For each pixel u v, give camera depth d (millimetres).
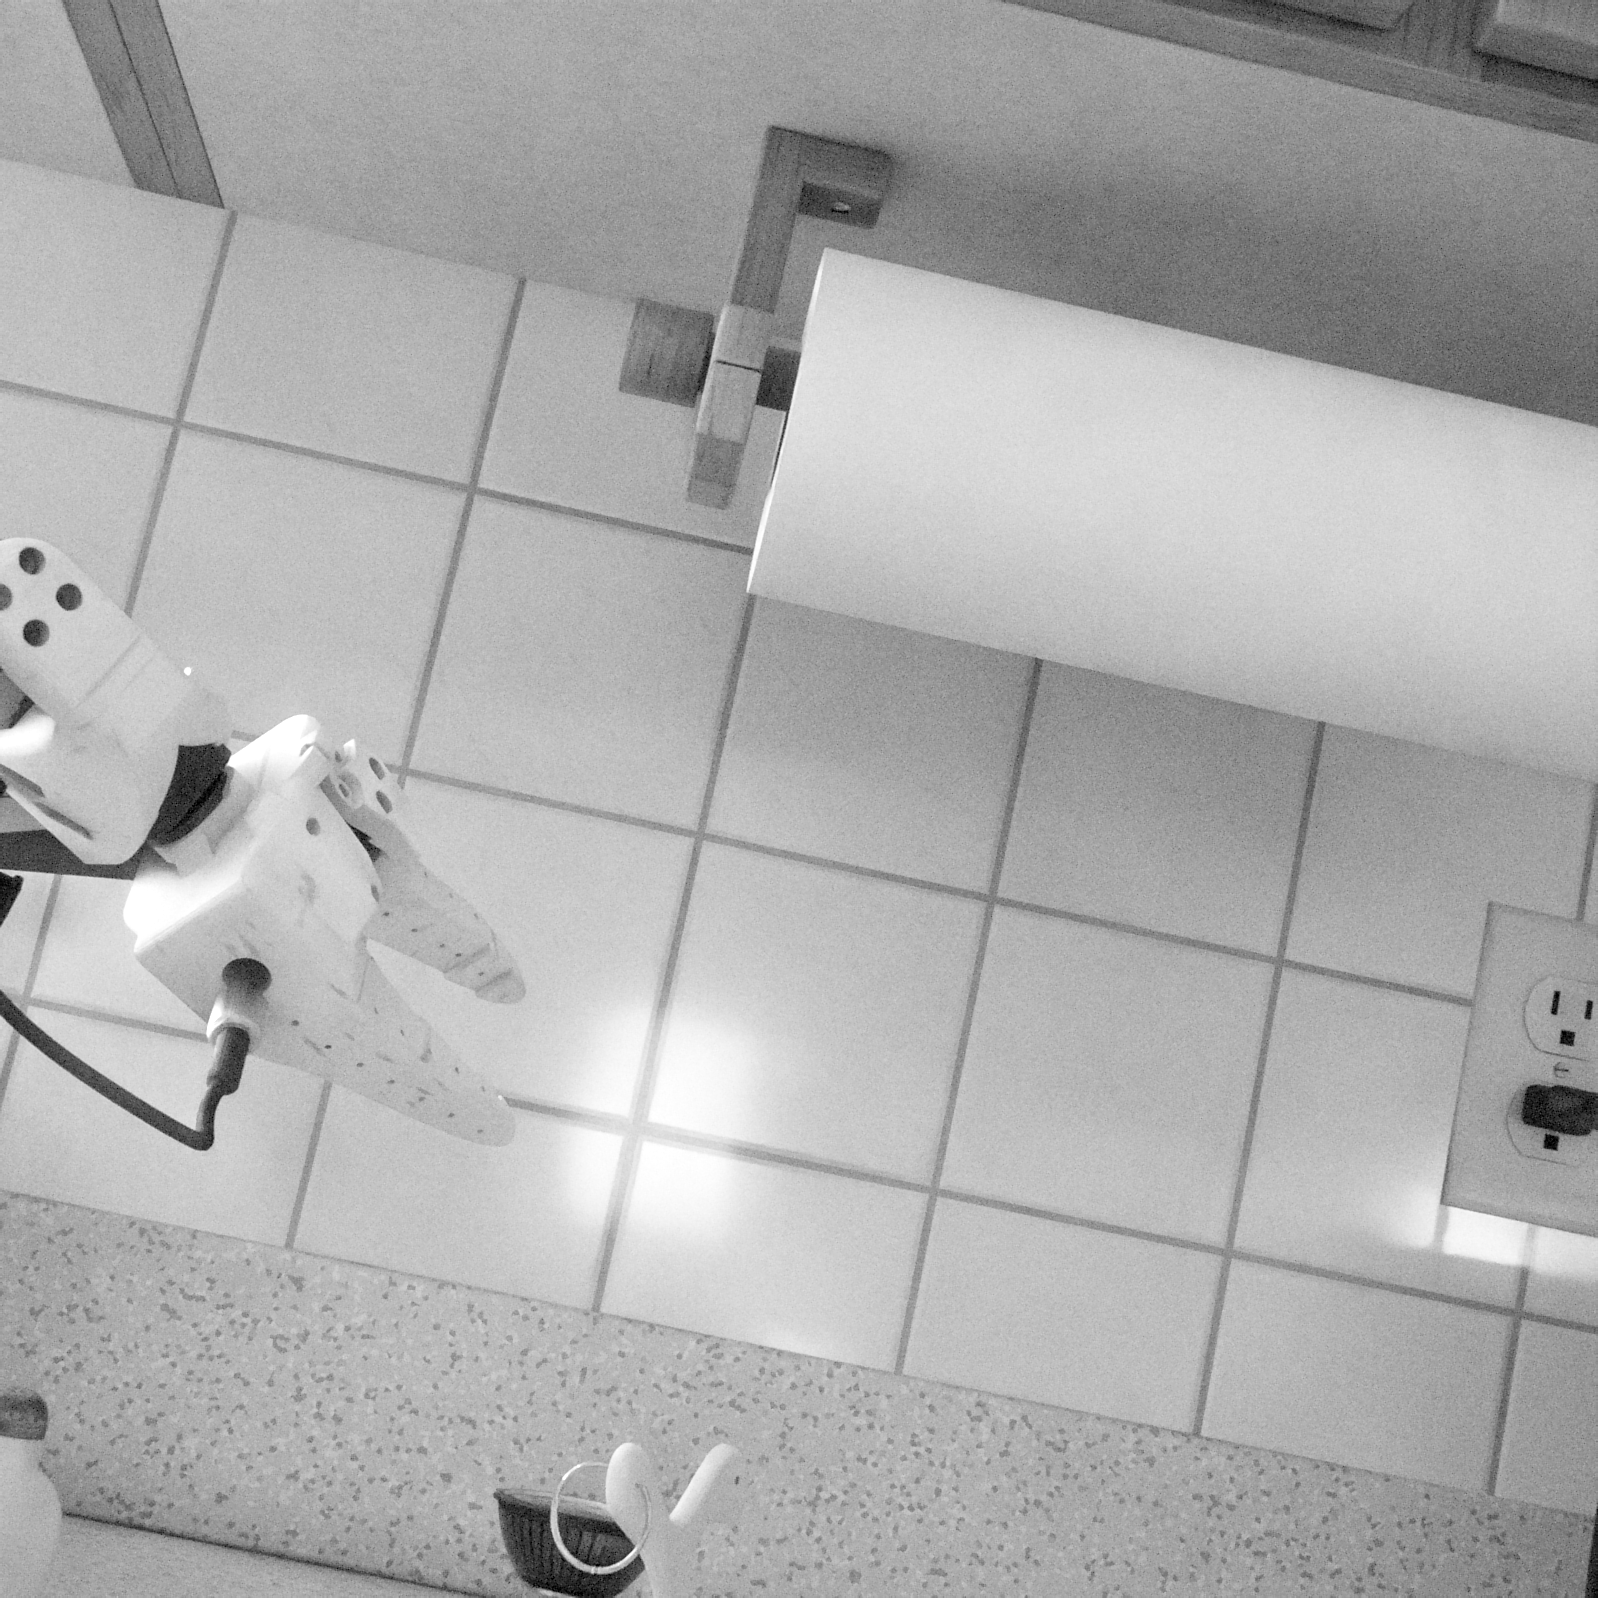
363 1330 881
